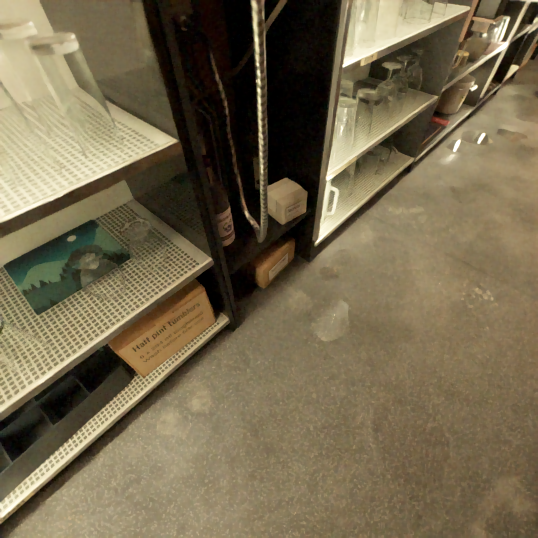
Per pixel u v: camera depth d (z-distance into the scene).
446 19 1.014
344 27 0.634
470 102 2.048
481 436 0.857
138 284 0.695
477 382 0.953
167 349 0.870
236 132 1.074
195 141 0.527
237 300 1.154
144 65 0.440
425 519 0.743
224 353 1.018
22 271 0.718
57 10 0.522
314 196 1.006
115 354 0.913
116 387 0.812
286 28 0.722
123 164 0.459
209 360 1.003
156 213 0.839
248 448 0.841
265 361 1.000
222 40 0.853
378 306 1.134
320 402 0.917
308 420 0.886
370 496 0.772
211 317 0.945
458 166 1.730
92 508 0.759
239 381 0.959
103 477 0.800
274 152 1.011
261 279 1.144
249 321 1.096
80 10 0.470
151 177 0.697
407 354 1.013
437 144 1.887
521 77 2.597
